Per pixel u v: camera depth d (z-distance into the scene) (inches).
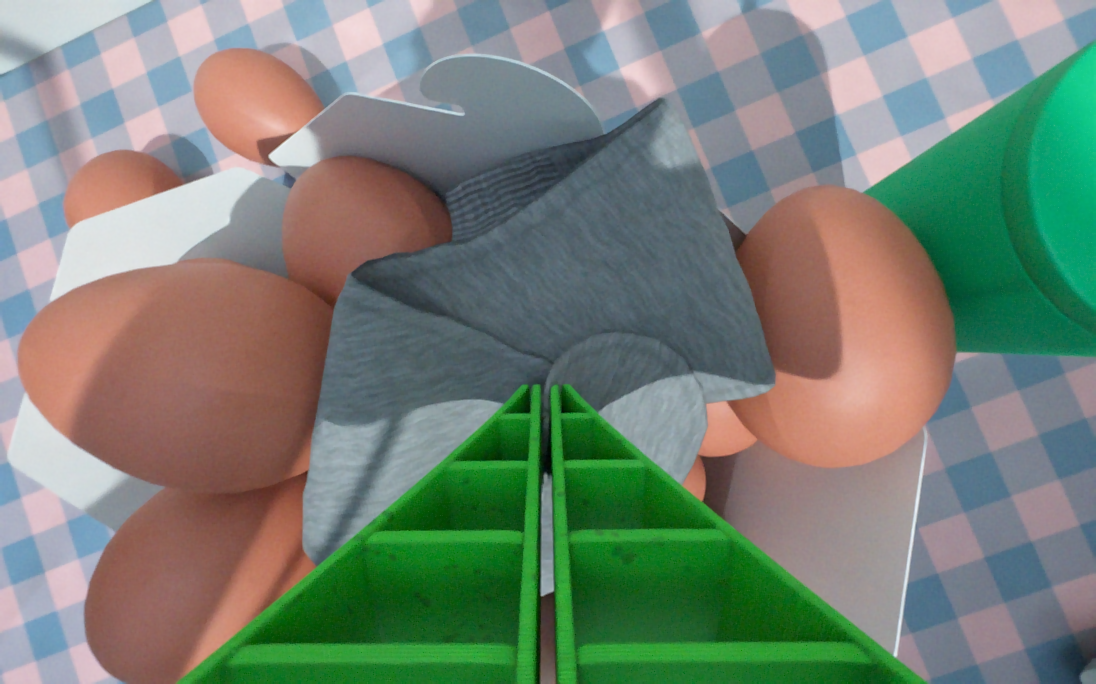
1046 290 3.96
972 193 4.38
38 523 12.40
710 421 6.57
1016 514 10.25
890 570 5.24
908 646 10.37
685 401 4.77
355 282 3.95
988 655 10.22
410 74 11.83
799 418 4.69
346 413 4.13
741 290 4.42
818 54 10.93
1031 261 3.94
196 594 4.99
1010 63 10.54
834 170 10.82
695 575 2.42
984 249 4.32
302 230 5.54
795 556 6.46
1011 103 4.31
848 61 10.86
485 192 5.76
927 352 4.30
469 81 4.14
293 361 4.35
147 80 12.50
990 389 10.38
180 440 3.98
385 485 4.36
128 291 4.16
